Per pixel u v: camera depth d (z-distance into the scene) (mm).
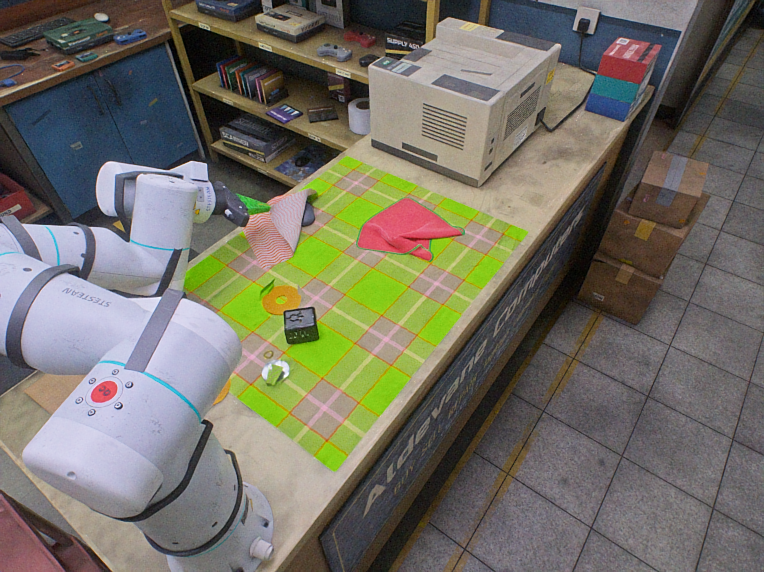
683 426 1869
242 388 946
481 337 1316
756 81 3672
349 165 1437
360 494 1019
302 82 2700
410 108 1323
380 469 1062
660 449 1810
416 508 1682
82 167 2521
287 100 2568
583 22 1706
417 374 963
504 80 1252
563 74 1801
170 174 947
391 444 1057
